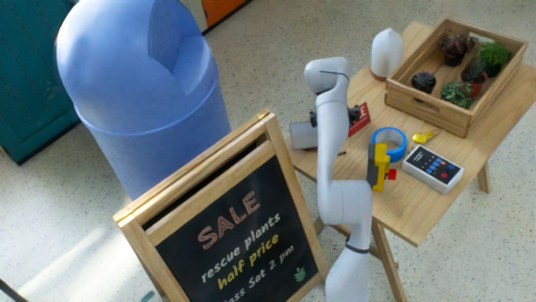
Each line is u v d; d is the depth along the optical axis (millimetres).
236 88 2654
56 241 2163
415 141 1510
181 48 1596
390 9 2934
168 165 1604
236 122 2493
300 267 1685
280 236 1565
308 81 1148
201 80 1491
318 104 1112
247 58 2803
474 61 1553
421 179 1420
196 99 1499
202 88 1507
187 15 1570
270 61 2763
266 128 1361
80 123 2615
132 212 1215
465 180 1413
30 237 2193
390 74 1666
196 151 1620
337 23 2910
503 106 1571
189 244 1345
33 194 2347
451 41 1621
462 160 1458
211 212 1353
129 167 1621
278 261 1602
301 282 1719
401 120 1583
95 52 1332
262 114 1374
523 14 2762
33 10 2109
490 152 1465
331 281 1050
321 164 1045
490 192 2066
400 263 1915
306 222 1611
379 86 1692
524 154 2171
